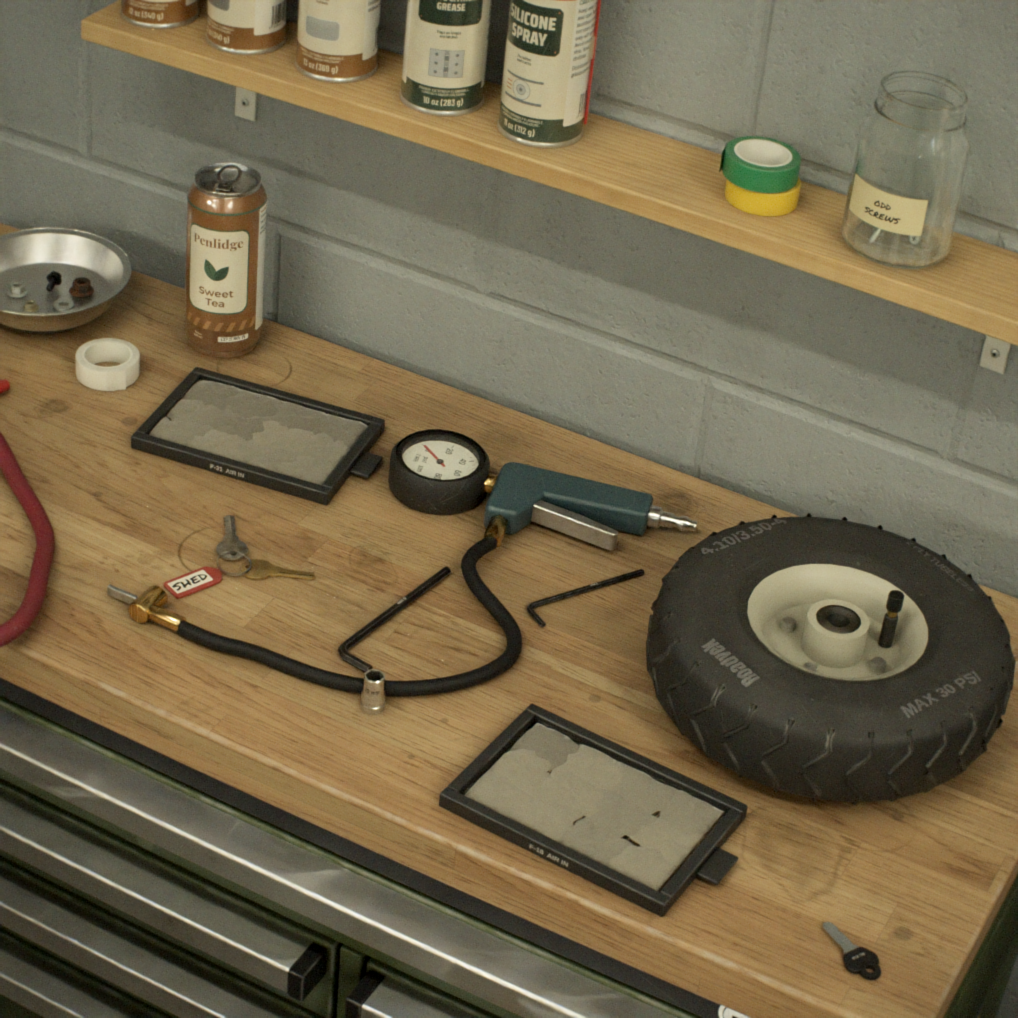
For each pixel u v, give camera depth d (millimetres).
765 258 1610
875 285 1577
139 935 1712
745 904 1448
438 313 1908
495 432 1855
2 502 1720
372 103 1715
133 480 1758
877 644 1602
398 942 1511
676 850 1469
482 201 1829
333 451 1795
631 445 1880
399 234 1886
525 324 1871
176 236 2005
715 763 1555
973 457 1727
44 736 1631
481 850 1467
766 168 1604
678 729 1580
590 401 1878
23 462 1764
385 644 1626
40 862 1668
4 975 1777
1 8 1971
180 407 1826
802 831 1507
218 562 1685
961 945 1432
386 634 1636
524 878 1454
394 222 1882
